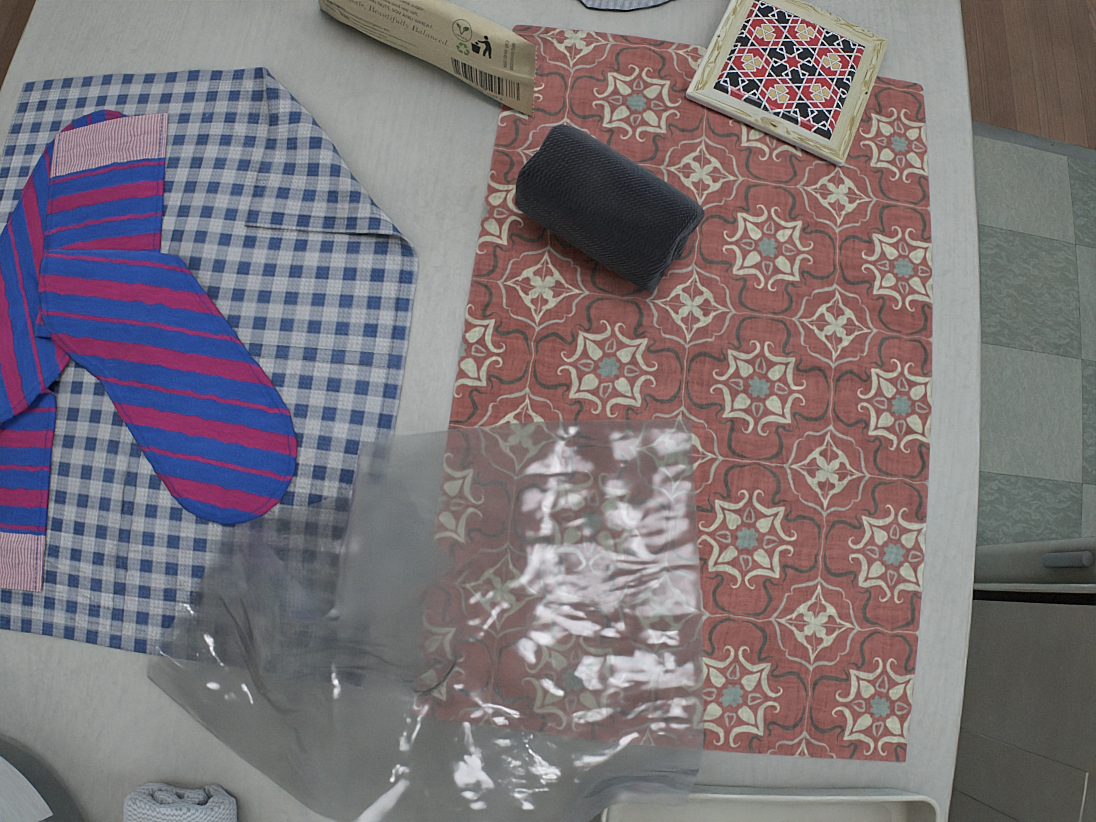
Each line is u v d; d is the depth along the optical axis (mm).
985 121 1436
